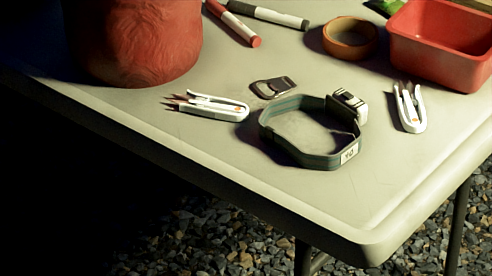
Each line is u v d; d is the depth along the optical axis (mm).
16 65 1795
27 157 2814
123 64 1717
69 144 2851
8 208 2676
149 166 2805
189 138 1664
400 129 1686
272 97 1734
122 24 1680
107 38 1695
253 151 1643
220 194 1625
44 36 1856
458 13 1808
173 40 1719
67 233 2614
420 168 1620
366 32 1864
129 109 1714
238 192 1599
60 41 1846
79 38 1728
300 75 1785
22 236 2594
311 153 1601
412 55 1762
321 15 1914
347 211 1550
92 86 1756
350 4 1941
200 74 1783
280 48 1840
